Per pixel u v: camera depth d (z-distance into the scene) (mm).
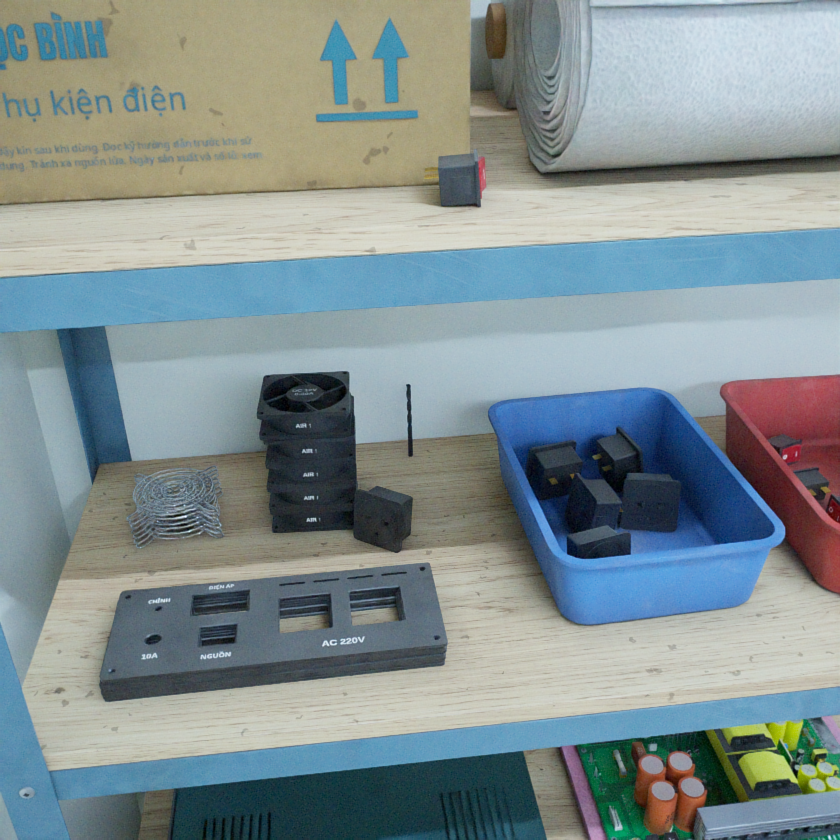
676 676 687
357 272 490
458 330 955
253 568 811
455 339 960
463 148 537
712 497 825
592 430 938
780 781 971
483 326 956
